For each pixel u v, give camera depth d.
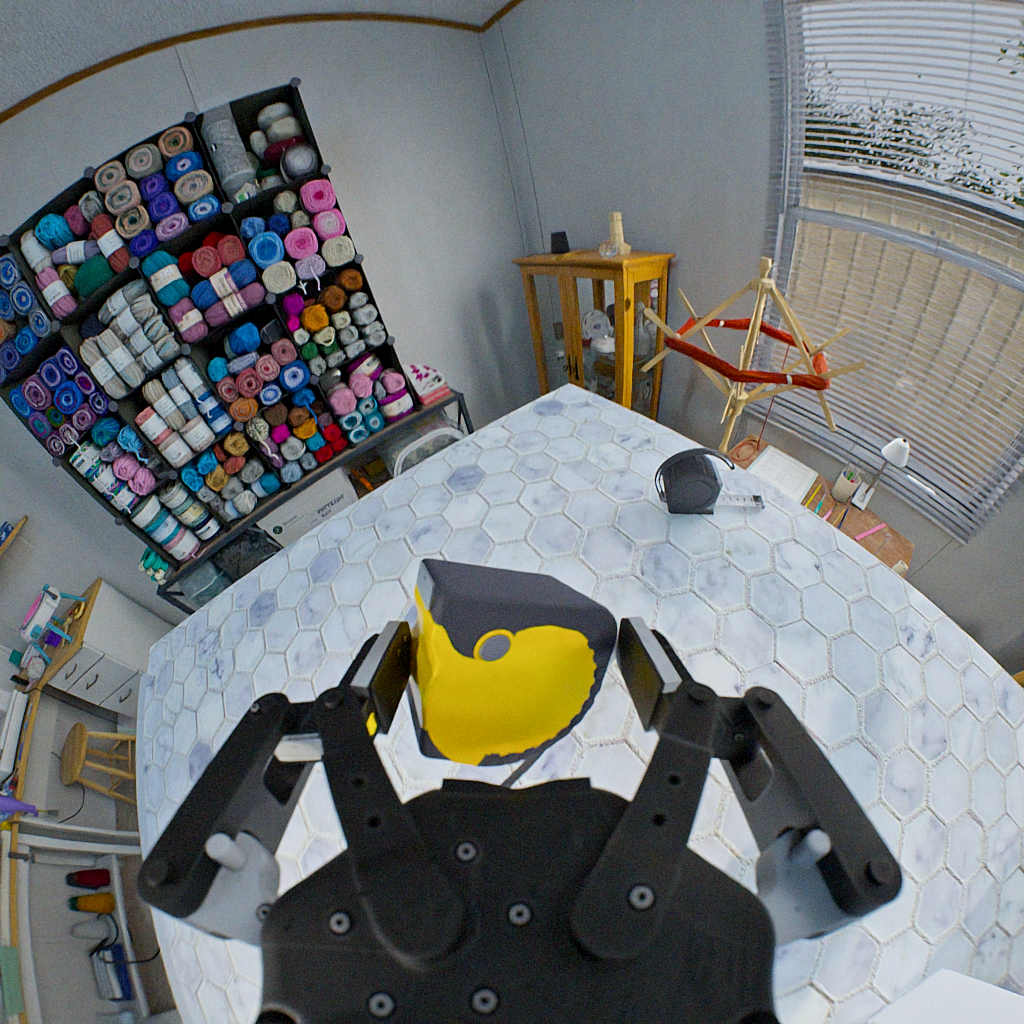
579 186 0.941
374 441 1.166
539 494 0.444
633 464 0.446
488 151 0.977
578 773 0.221
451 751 0.093
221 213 0.501
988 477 0.323
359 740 0.057
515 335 1.689
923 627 0.186
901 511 0.624
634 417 0.521
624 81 0.494
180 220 0.432
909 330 0.397
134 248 0.395
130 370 0.551
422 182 0.959
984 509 0.351
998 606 0.340
